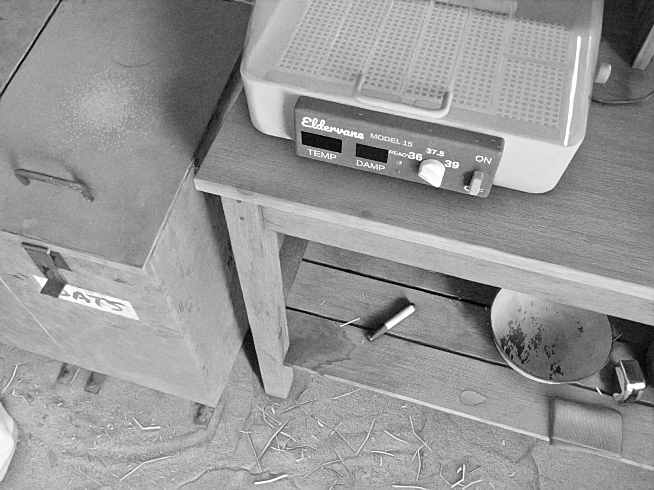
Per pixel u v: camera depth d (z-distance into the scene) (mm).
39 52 1051
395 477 1387
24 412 1469
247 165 801
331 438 1436
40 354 1483
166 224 910
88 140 967
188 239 1006
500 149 686
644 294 709
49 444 1427
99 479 1384
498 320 1343
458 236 738
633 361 1240
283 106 763
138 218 903
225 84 1004
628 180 787
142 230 895
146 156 950
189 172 946
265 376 1394
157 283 938
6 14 1093
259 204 790
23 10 1095
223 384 1432
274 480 1382
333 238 869
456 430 1447
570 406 1243
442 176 740
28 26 1078
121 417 1463
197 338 1171
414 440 1433
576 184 784
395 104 667
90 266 960
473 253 741
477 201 768
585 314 1331
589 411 1240
